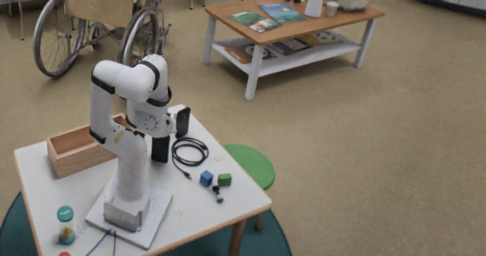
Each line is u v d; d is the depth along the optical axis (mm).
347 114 2407
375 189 1907
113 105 2498
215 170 1354
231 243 1366
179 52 3091
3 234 1699
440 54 3045
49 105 2503
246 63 2610
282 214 1784
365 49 2796
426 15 3675
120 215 1124
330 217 1767
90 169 1360
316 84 2695
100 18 2478
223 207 1220
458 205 1874
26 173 1346
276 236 1680
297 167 2034
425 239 1714
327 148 2152
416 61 2952
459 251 1698
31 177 1331
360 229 1720
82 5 2503
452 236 1745
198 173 1343
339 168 2023
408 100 2529
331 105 2488
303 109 2457
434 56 3018
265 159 1686
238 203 1233
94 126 1108
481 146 2207
